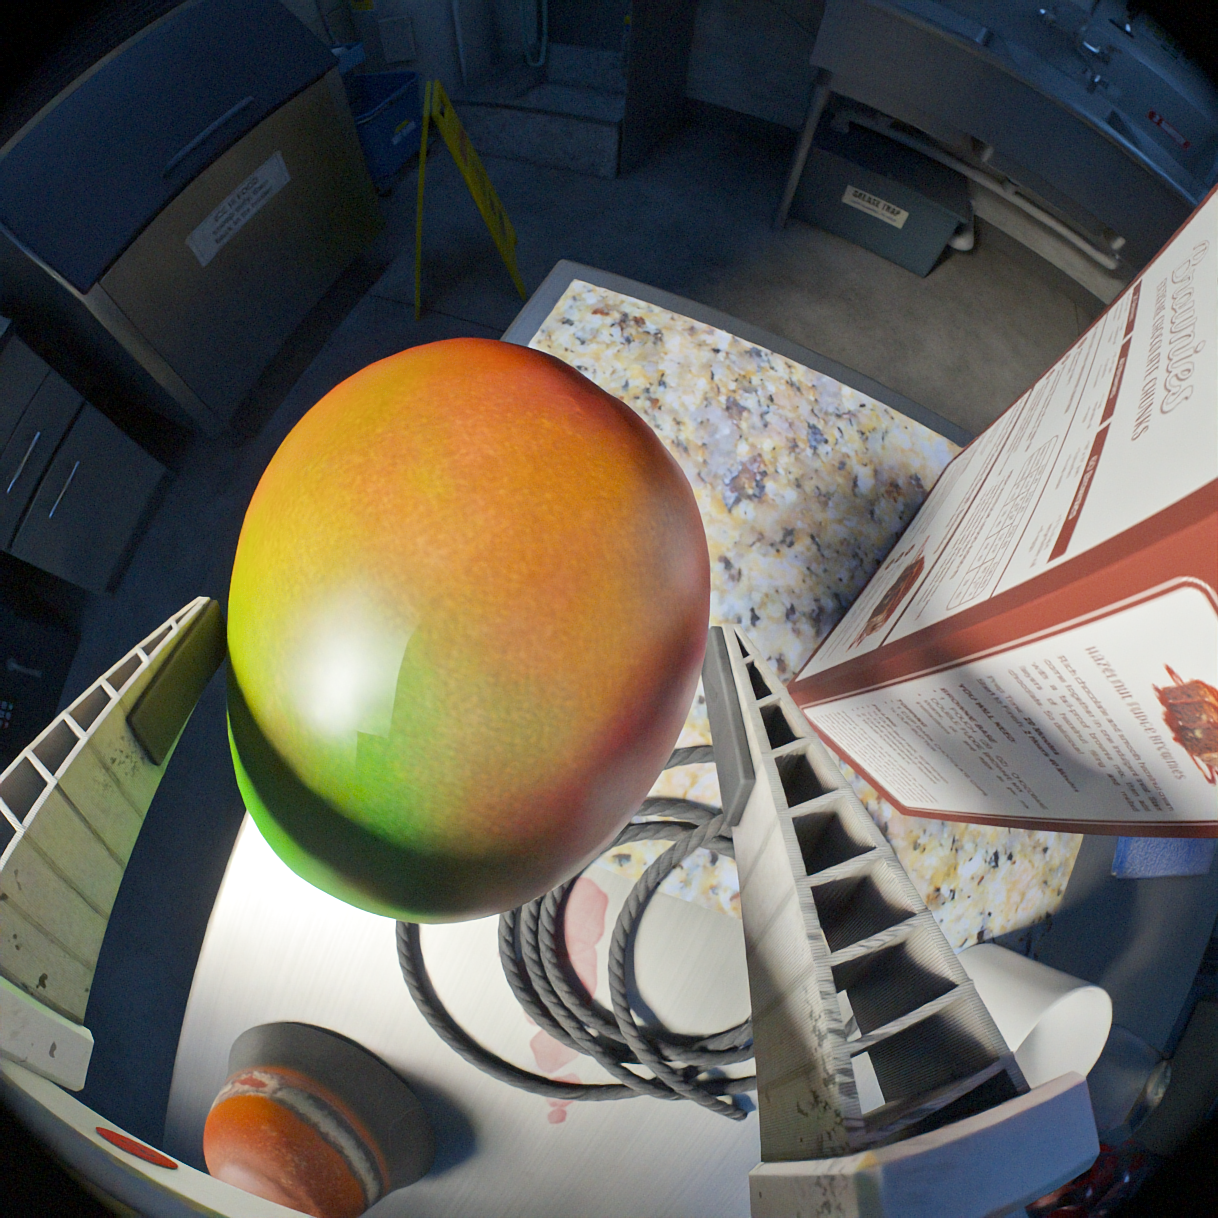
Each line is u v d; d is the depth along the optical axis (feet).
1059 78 2.632
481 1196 0.681
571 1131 0.743
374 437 0.268
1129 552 0.247
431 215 5.042
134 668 0.250
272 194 2.966
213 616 0.302
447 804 0.255
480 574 0.249
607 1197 0.694
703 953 0.850
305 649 0.250
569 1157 0.724
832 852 0.221
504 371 0.298
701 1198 0.695
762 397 1.111
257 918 0.822
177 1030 2.946
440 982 0.818
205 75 1.877
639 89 4.295
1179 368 0.273
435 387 0.282
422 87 4.750
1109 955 0.822
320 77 2.563
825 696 0.778
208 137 2.131
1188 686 0.248
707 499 1.047
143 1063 2.761
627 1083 0.731
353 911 0.842
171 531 4.068
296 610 0.253
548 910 0.838
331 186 3.454
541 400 0.290
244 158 2.524
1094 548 0.294
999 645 0.403
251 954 0.800
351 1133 0.583
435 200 5.115
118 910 3.190
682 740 0.938
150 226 2.182
